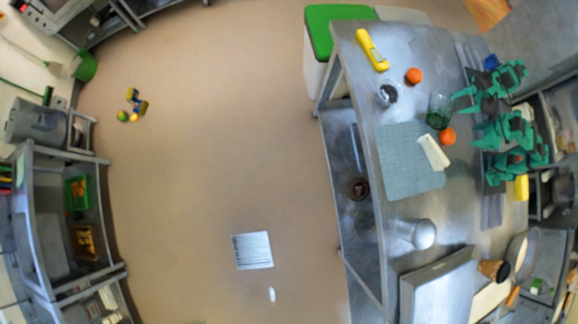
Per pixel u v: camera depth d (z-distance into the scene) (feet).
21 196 1.722
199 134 4.747
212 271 4.378
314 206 4.562
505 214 1.626
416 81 1.708
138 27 5.220
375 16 2.913
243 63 4.958
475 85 1.093
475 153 1.711
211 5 5.242
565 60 1.273
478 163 1.698
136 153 4.699
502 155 1.309
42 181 3.231
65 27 3.508
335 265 4.404
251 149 4.704
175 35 5.114
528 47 2.391
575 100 1.789
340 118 4.110
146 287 4.279
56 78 3.703
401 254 1.606
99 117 4.835
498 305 1.467
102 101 4.898
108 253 3.811
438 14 5.305
